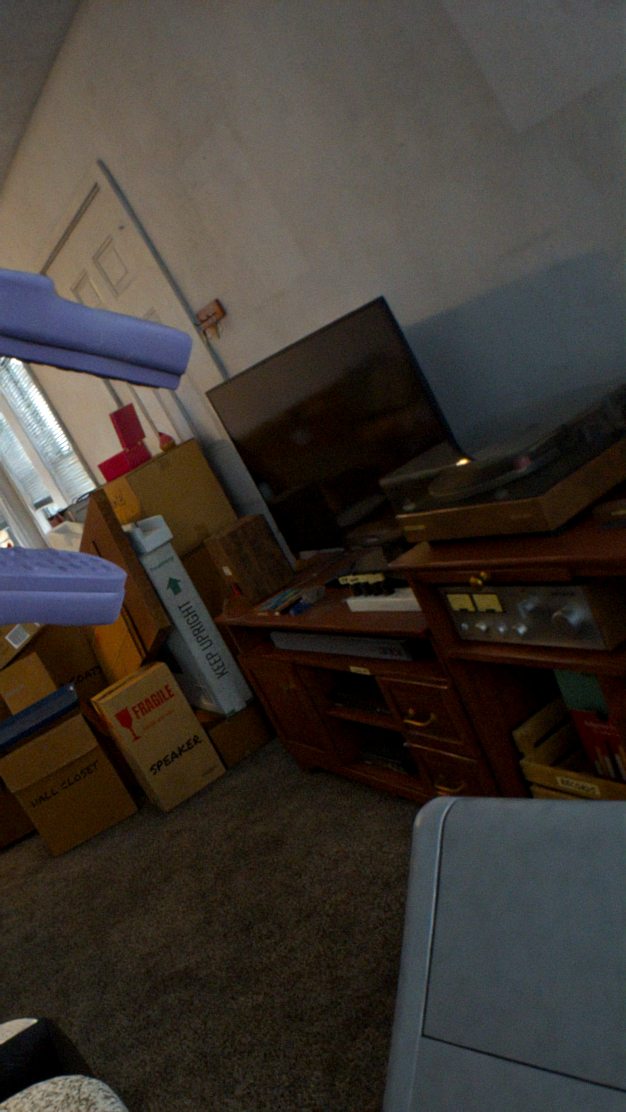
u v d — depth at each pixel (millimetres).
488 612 1666
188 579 3284
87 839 3569
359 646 2277
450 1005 686
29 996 2692
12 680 3907
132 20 2158
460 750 1983
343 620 2190
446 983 693
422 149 1664
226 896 2601
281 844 2696
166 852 3084
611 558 1214
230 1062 1938
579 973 590
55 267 3653
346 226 2024
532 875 638
